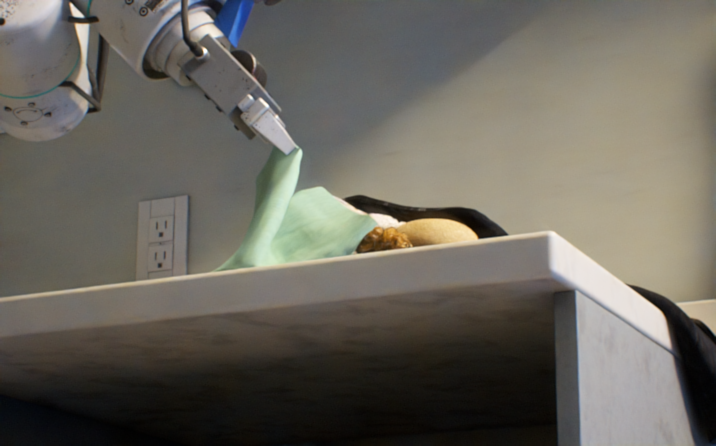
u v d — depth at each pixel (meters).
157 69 1.471
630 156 1.806
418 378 1.516
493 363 1.450
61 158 2.145
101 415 1.713
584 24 1.871
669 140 1.791
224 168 2.031
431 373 1.493
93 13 1.462
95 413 1.702
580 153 1.832
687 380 1.447
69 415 1.697
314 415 1.705
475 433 1.789
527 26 1.902
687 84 1.799
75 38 1.520
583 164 1.827
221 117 2.053
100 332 1.339
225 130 2.045
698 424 1.463
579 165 1.829
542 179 1.844
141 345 1.385
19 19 1.425
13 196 2.163
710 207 1.751
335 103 1.987
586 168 1.825
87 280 2.076
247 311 1.267
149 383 1.545
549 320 1.292
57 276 2.098
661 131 1.798
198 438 1.852
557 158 1.843
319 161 1.975
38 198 2.144
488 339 1.358
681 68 1.807
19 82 1.500
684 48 1.811
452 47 1.937
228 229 2.005
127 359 1.440
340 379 1.521
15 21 1.424
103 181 2.106
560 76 1.867
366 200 1.438
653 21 1.836
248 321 1.299
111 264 2.067
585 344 1.201
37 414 1.649
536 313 1.270
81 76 1.565
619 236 1.787
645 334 1.350
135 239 2.061
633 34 1.842
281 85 2.027
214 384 1.547
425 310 1.261
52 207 2.131
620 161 1.809
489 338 1.354
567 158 1.838
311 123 1.994
